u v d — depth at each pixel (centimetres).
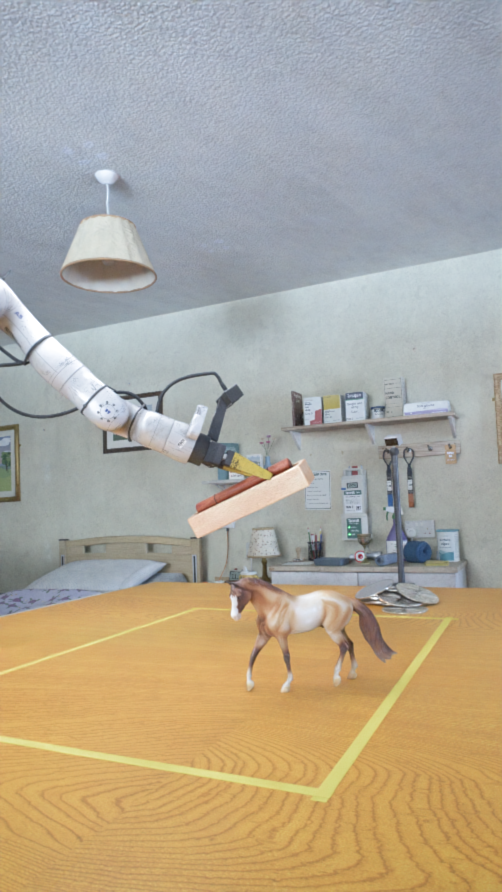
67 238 278.0
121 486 400.1
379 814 50.1
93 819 51.1
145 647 113.6
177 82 178.5
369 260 318.1
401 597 147.0
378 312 334.6
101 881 42.5
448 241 298.2
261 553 331.9
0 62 167.5
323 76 178.4
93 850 46.5
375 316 335.2
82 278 233.3
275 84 181.0
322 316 348.1
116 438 403.1
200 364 380.1
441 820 48.7
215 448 118.8
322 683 86.7
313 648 107.6
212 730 70.3
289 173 230.6
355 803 52.1
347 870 42.7
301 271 329.5
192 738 68.2
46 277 323.2
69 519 416.8
